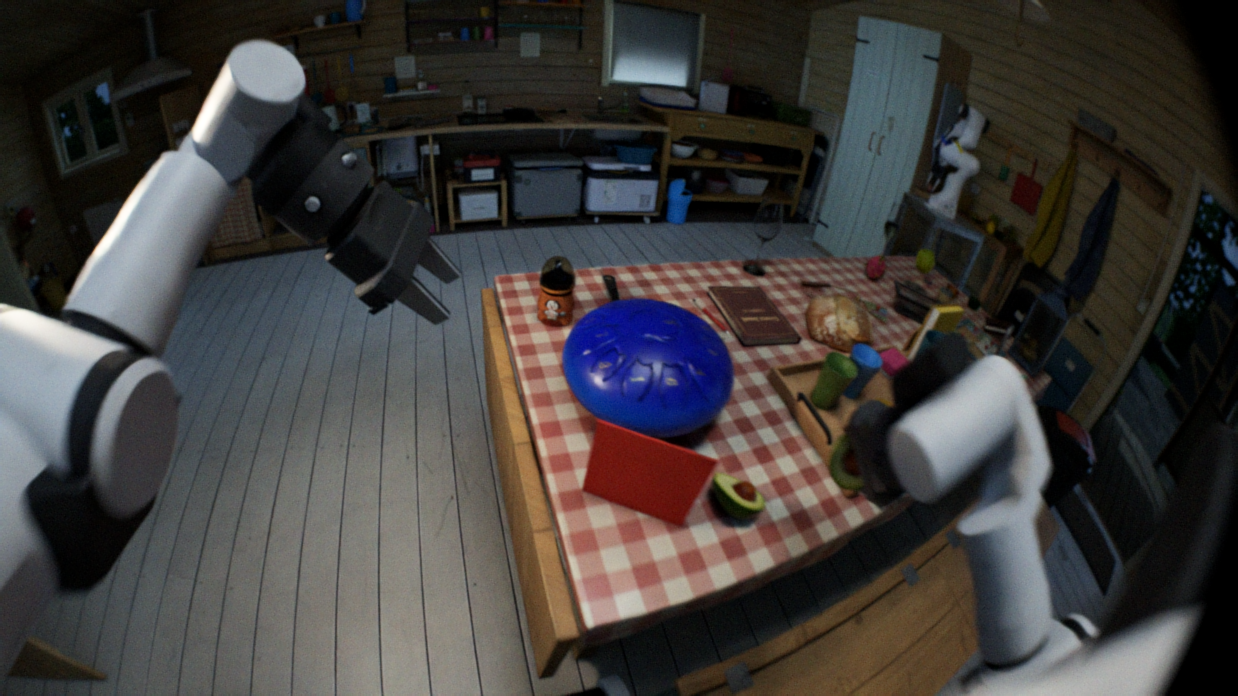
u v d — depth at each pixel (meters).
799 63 3.064
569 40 2.870
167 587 1.019
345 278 2.614
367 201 0.338
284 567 1.164
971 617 0.468
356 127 2.624
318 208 0.311
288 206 0.304
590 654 0.948
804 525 0.526
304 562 1.188
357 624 1.041
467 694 0.892
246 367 1.943
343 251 0.338
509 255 2.809
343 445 1.589
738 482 0.555
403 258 0.358
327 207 0.311
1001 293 1.571
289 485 1.425
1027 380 0.689
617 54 2.934
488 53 2.864
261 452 1.537
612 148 3.363
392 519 1.343
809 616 0.957
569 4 2.554
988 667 0.112
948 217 1.483
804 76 3.116
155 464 0.164
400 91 2.853
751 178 3.479
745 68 3.096
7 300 1.736
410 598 1.122
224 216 2.740
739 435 0.681
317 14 2.447
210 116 0.255
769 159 3.263
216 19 2.252
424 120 2.692
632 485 0.554
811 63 2.991
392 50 2.735
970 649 0.406
